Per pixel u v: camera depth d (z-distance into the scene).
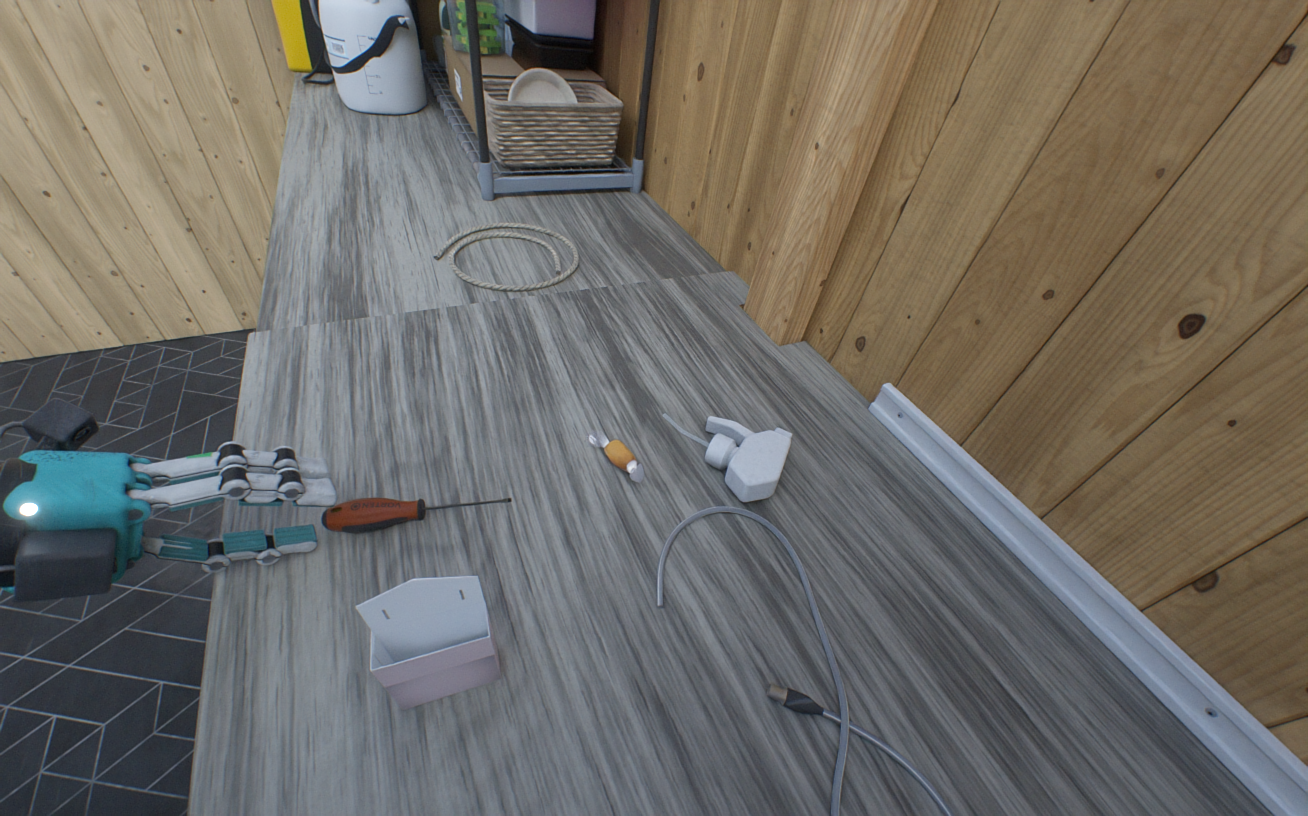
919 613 0.417
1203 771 0.352
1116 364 0.383
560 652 0.356
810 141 0.555
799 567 0.428
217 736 0.290
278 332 0.557
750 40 0.670
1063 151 0.385
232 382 1.665
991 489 0.484
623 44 0.993
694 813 0.299
